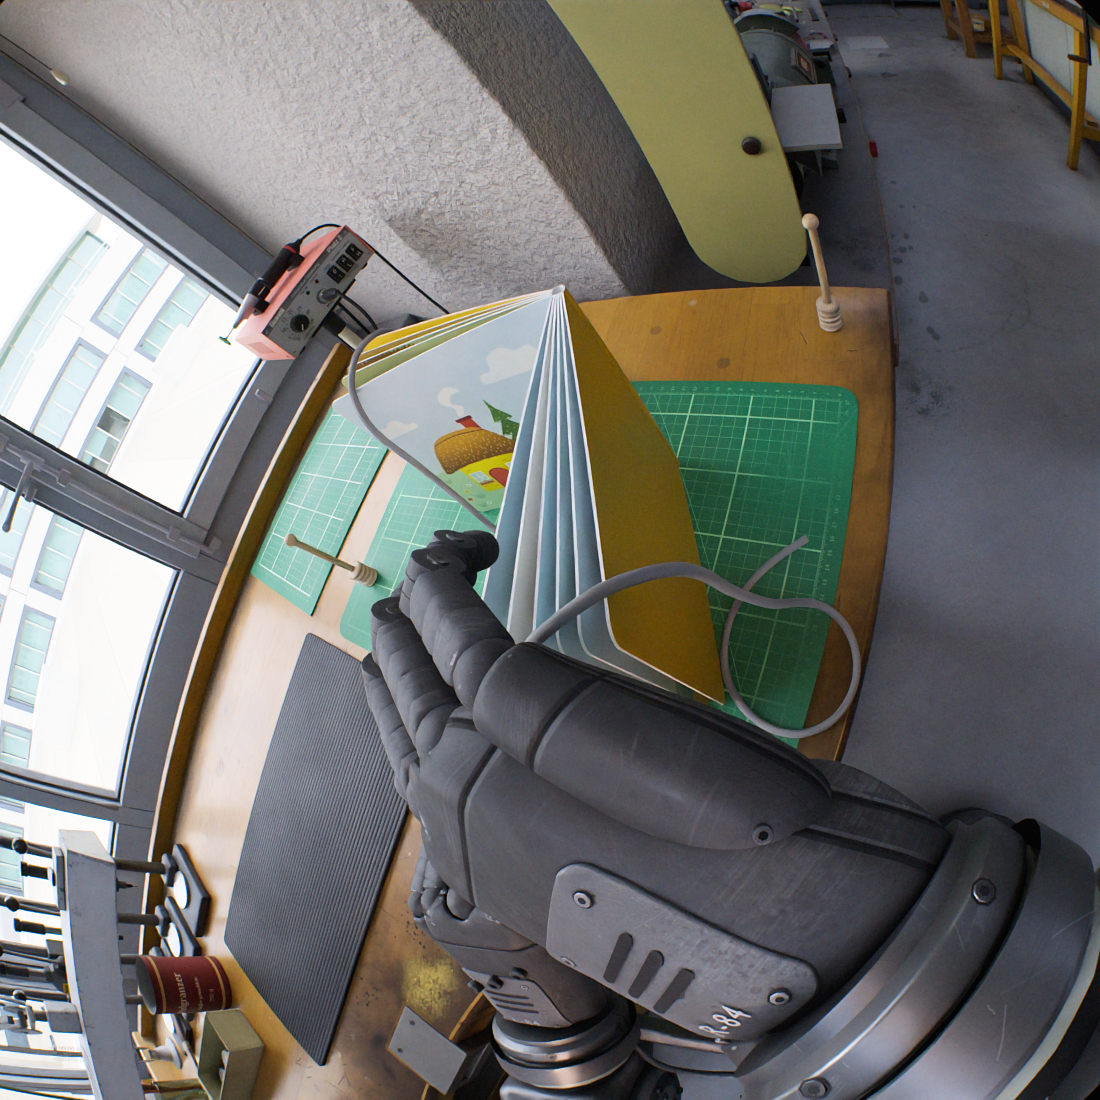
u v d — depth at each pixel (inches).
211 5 8.79
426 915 5.87
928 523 41.50
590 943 2.40
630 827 2.39
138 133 18.53
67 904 9.83
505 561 7.83
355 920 14.35
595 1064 4.96
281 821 18.14
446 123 16.08
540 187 18.72
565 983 5.40
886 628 40.88
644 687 2.72
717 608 12.61
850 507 11.63
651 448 11.81
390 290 33.99
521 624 7.18
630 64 11.42
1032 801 26.23
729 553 12.97
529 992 5.35
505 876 2.75
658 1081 5.40
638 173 23.22
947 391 43.80
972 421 41.18
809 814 2.06
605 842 2.39
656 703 2.57
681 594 10.12
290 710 20.26
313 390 29.34
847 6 89.09
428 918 5.83
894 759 36.03
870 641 10.29
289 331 21.08
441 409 13.05
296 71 13.38
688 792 2.23
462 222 22.19
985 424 40.15
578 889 2.34
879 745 37.35
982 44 49.93
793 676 10.93
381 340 13.14
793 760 2.28
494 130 16.06
